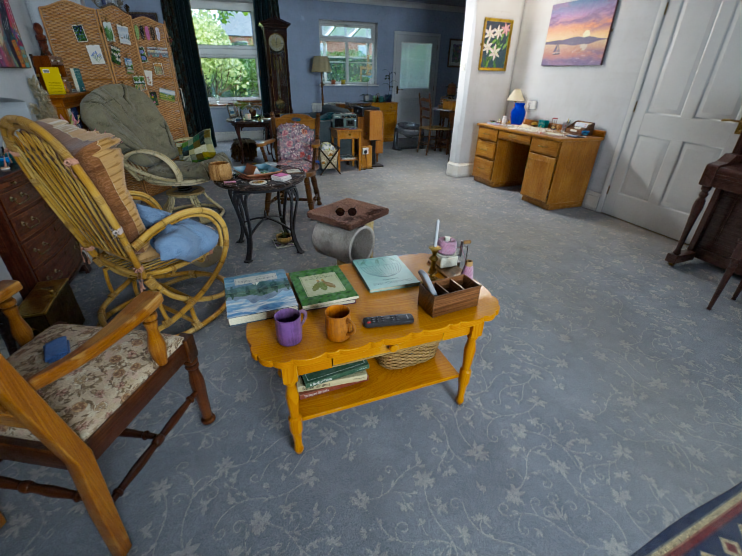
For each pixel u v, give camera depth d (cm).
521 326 205.7
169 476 125.5
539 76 431.1
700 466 130.4
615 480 126.1
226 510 116.0
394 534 110.6
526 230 336.7
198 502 118.0
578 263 277.6
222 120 750.5
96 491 91.9
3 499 116.3
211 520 113.2
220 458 132.0
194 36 604.1
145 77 366.8
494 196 432.4
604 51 351.4
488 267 269.5
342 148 555.0
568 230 338.5
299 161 356.1
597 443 139.3
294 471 128.2
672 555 104.7
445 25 749.5
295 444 131.4
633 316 215.7
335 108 573.9
